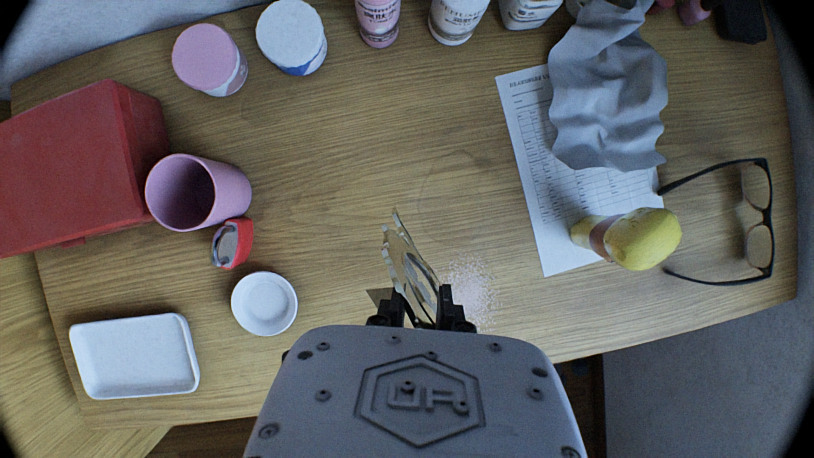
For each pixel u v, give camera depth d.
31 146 0.329
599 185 0.437
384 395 0.116
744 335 0.616
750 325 0.599
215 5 0.390
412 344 0.141
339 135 0.422
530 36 0.415
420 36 0.412
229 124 0.417
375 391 0.117
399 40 0.412
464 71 0.418
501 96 0.422
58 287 0.432
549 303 0.453
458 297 0.448
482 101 0.422
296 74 0.402
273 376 0.454
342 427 0.102
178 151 0.418
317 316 0.446
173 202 0.372
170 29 0.401
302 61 0.364
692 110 0.430
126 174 0.336
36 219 0.338
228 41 0.358
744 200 0.446
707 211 0.446
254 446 0.097
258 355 0.450
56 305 0.435
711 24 0.418
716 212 0.447
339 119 0.420
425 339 0.145
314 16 0.358
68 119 0.328
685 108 0.430
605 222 0.380
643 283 0.454
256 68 0.410
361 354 0.134
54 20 0.320
